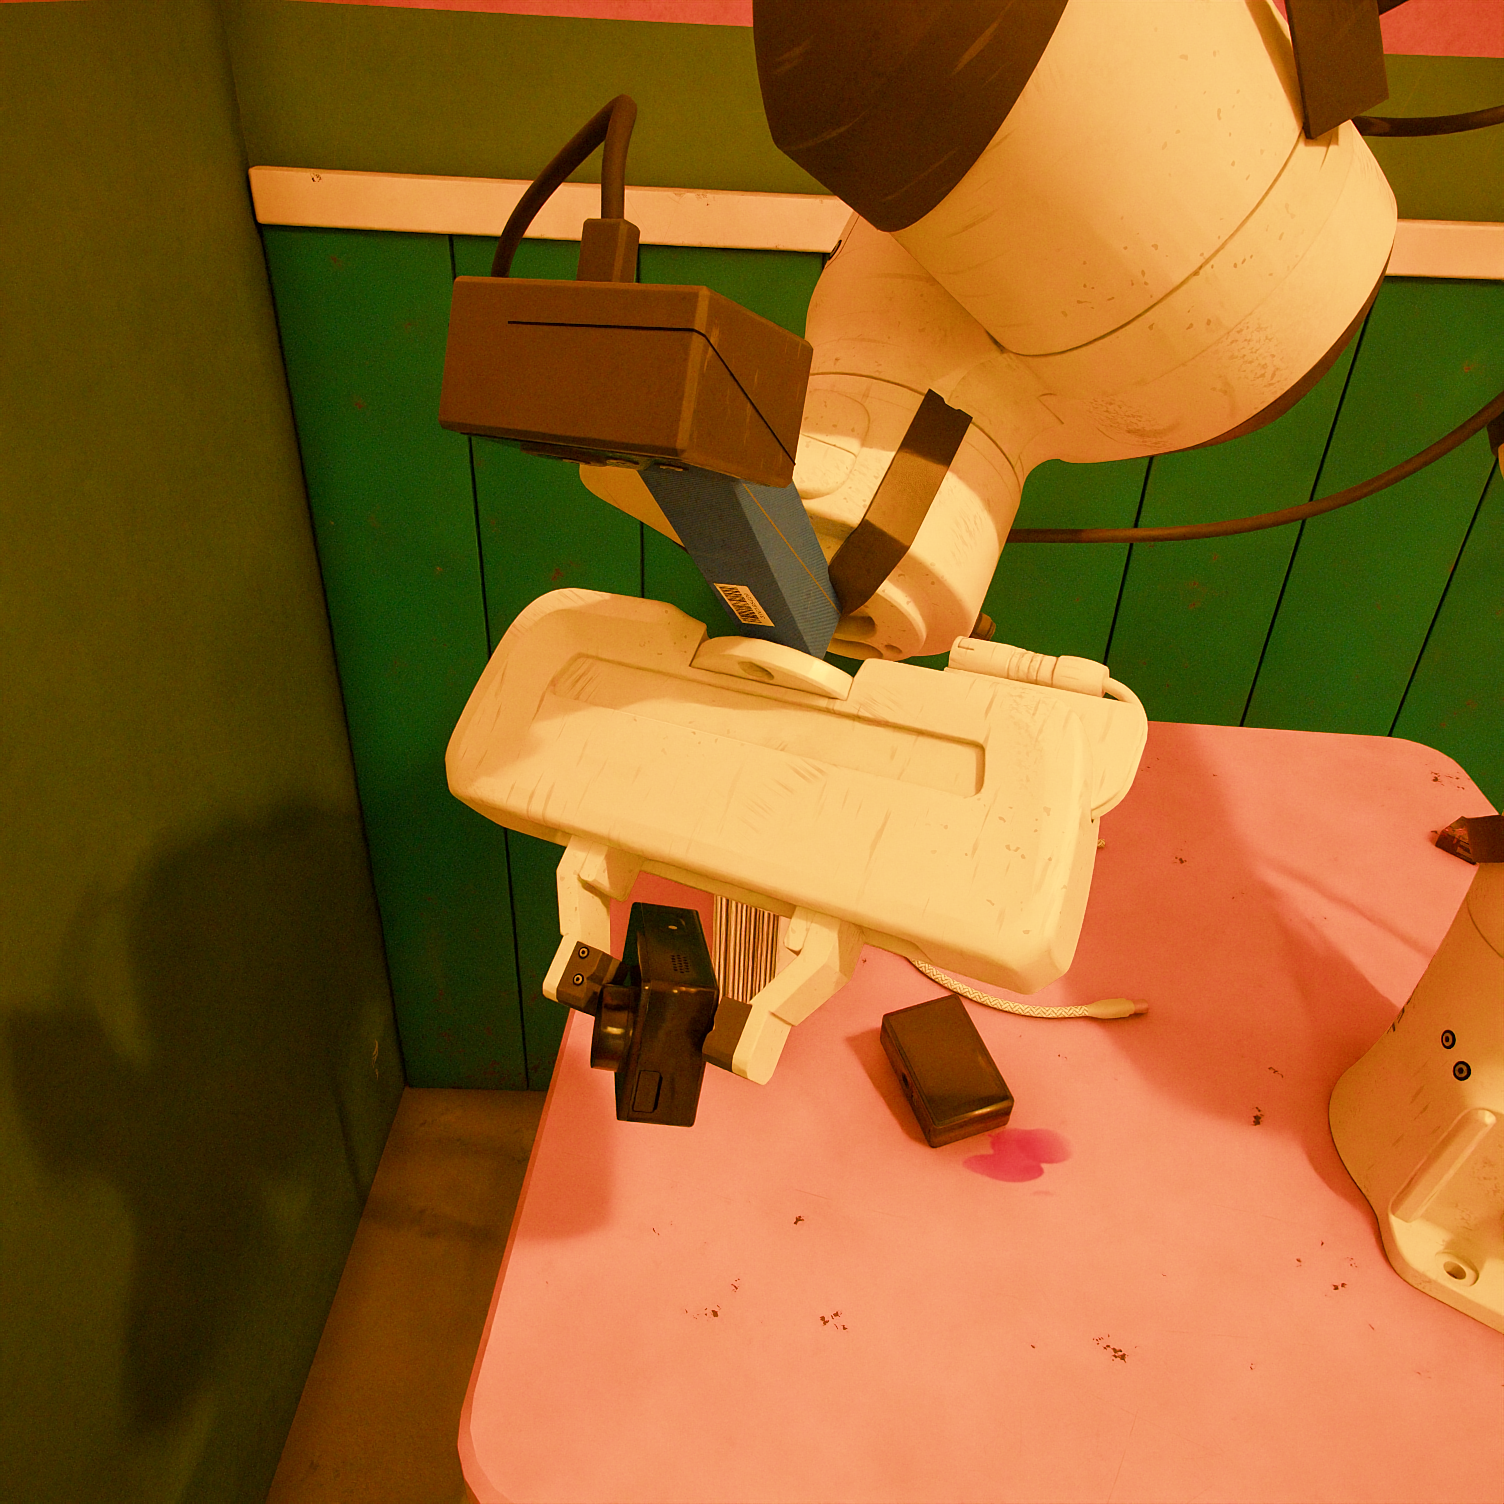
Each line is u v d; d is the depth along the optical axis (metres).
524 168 0.948
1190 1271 0.524
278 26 0.899
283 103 0.926
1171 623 1.147
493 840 1.294
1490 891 0.499
